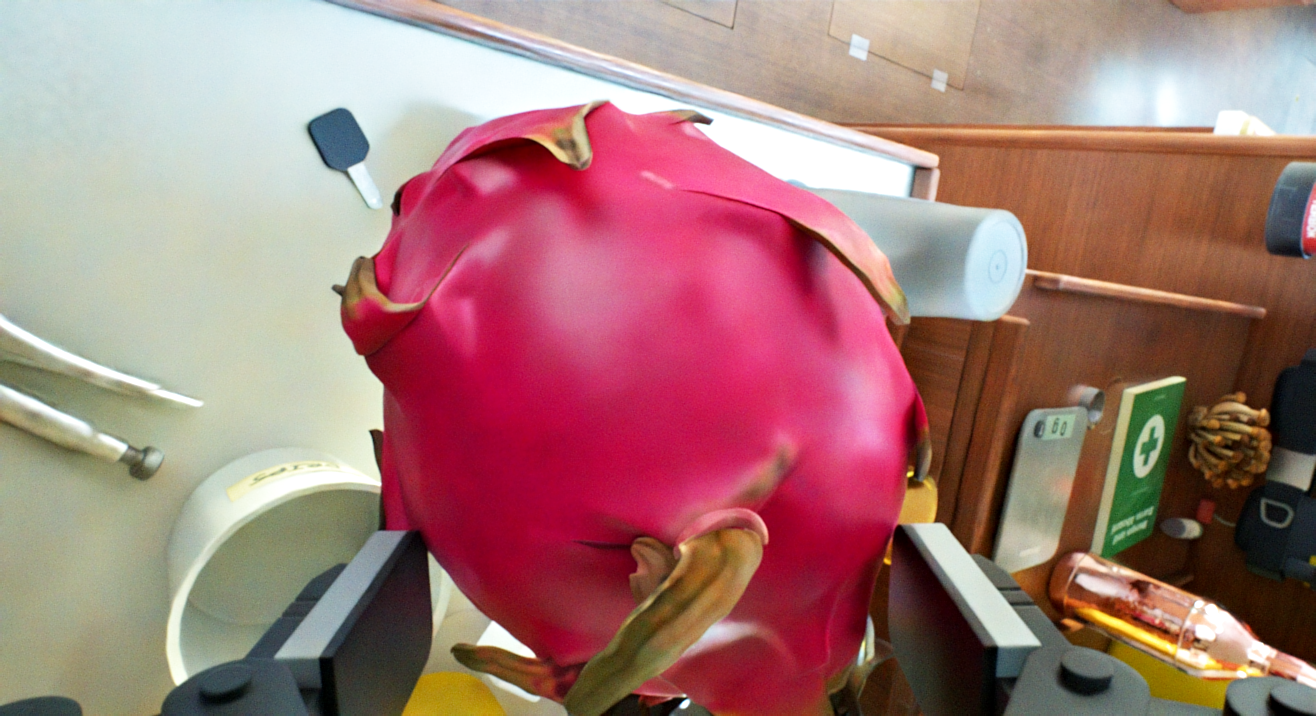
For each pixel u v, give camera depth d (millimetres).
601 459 103
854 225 124
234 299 418
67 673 408
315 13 412
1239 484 1177
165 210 391
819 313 115
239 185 408
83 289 377
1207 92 3173
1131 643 846
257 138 408
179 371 409
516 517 107
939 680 109
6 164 351
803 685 120
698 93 551
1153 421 973
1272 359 1149
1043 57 2397
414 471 120
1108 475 950
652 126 130
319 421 458
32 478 381
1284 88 3684
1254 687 84
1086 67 2563
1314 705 79
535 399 105
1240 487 1176
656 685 122
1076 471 898
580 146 108
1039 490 809
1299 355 1125
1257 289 1164
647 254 109
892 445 123
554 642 114
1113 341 882
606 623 111
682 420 104
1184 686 1007
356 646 99
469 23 444
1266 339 1155
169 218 392
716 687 118
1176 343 998
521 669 118
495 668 122
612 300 106
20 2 342
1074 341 824
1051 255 1393
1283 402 1082
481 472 109
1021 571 867
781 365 109
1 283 359
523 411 105
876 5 1907
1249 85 3421
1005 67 2288
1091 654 87
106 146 371
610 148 120
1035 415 768
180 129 387
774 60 1748
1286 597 1132
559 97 507
